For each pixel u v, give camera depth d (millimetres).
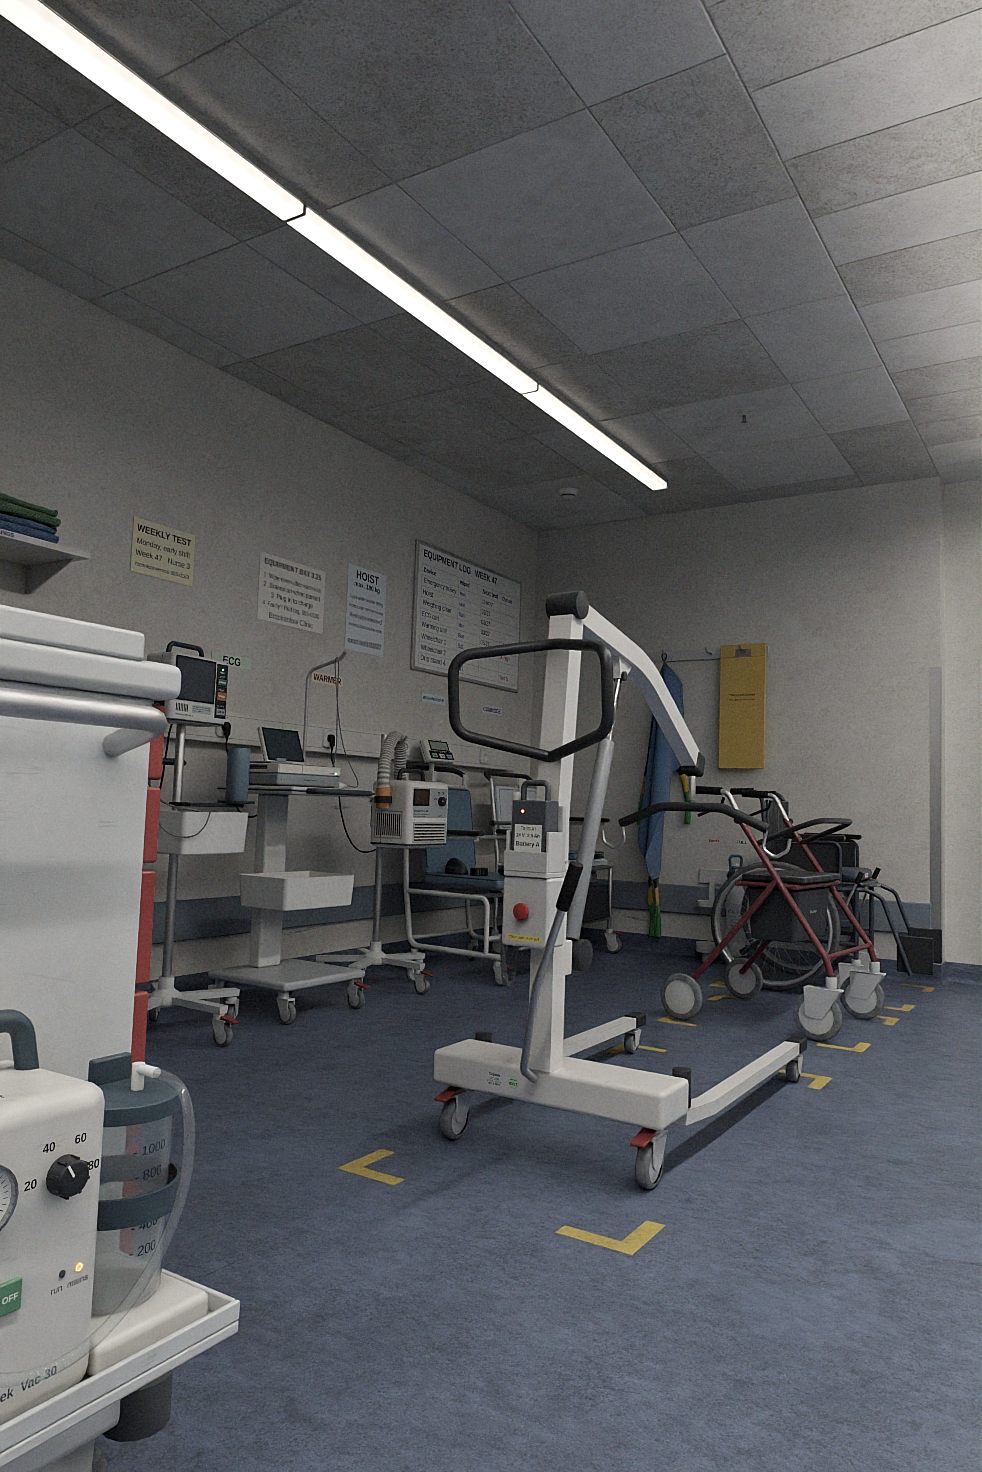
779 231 3029
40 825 978
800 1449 1269
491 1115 2600
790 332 3657
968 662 5117
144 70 2443
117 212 3047
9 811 950
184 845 3194
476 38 2308
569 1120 2580
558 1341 1507
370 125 2617
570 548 6263
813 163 2709
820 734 5338
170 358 3920
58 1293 804
